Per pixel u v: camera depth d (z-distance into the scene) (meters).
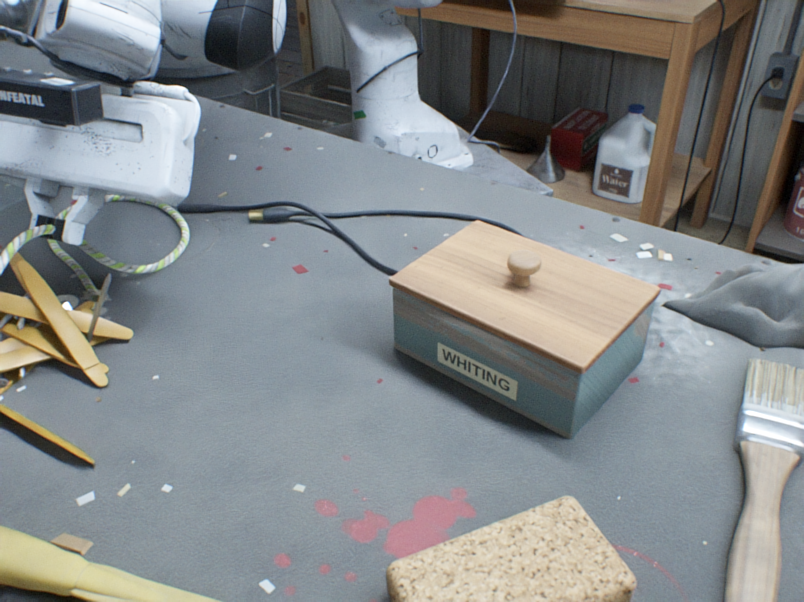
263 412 0.533
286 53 4.087
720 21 1.792
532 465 0.486
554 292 0.528
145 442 0.512
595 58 2.480
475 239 0.590
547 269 0.552
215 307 0.640
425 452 0.497
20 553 0.412
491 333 0.506
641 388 0.543
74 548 0.439
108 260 0.646
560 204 0.775
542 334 0.489
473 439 0.506
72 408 0.542
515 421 0.519
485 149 1.354
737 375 0.552
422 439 0.507
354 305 0.637
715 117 2.217
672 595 0.407
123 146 0.567
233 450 0.503
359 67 1.165
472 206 0.777
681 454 0.490
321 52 3.203
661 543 0.434
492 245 0.582
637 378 0.550
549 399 0.497
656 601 0.404
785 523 0.443
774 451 0.471
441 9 1.967
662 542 0.435
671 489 0.466
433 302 0.527
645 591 0.409
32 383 0.565
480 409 0.529
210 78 2.121
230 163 0.880
